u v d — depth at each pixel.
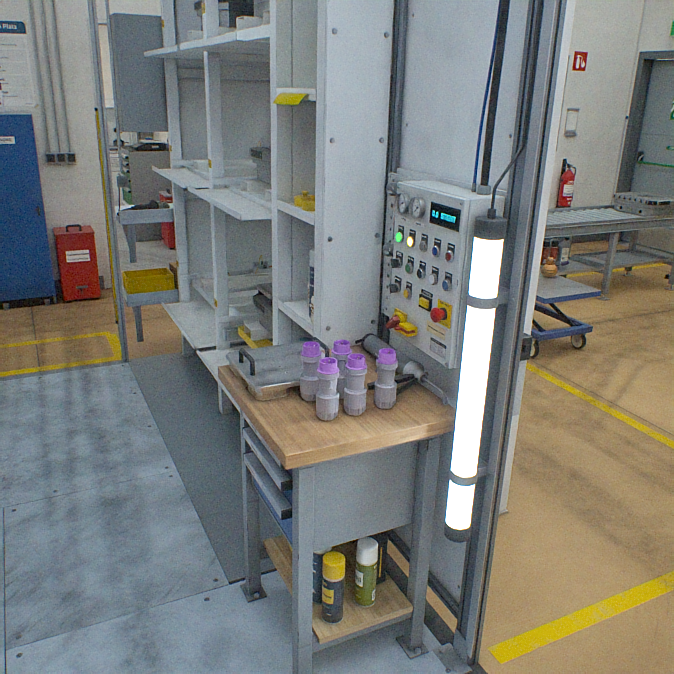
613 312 5.437
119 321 4.092
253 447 1.913
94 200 5.424
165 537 2.569
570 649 2.103
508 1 1.443
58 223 5.361
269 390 1.801
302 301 2.538
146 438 3.287
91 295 5.366
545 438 3.404
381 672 1.995
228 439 3.312
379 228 2.129
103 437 3.285
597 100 7.392
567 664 2.047
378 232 2.132
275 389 1.808
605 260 6.020
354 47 1.892
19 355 4.259
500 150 1.608
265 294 3.098
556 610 2.263
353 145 1.992
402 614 1.990
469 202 1.551
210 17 2.877
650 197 5.927
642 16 7.273
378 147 2.031
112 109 8.712
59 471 2.986
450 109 1.766
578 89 7.224
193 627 2.143
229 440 3.303
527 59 1.465
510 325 1.625
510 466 2.705
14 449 3.154
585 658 2.070
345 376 1.739
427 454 1.811
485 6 1.586
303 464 1.575
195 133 3.899
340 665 2.016
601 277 6.488
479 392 1.656
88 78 5.107
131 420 3.460
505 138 1.586
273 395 1.820
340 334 2.199
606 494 2.935
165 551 2.491
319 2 1.861
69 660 2.005
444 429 1.741
